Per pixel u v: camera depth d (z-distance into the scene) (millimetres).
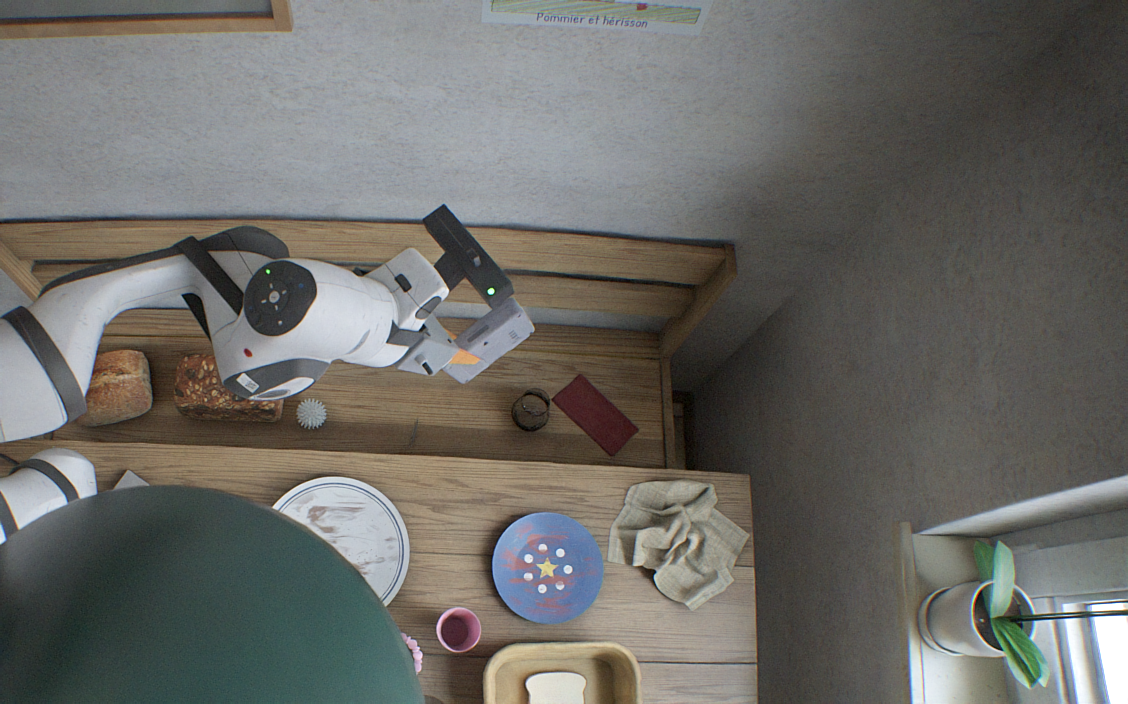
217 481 1308
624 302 1501
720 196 1190
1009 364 873
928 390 1035
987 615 932
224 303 682
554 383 1663
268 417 1592
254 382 685
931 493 1023
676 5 821
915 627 1031
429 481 1309
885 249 1144
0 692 274
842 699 1227
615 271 1384
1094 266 758
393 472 1313
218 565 385
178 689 311
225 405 1538
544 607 1246
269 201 1295
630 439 1633
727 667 1233
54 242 1349
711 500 1284
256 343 643
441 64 953
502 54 928
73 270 1467
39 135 1104
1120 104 745
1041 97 835
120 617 327
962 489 955
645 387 1663
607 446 1626
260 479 1309
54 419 609
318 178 1225
